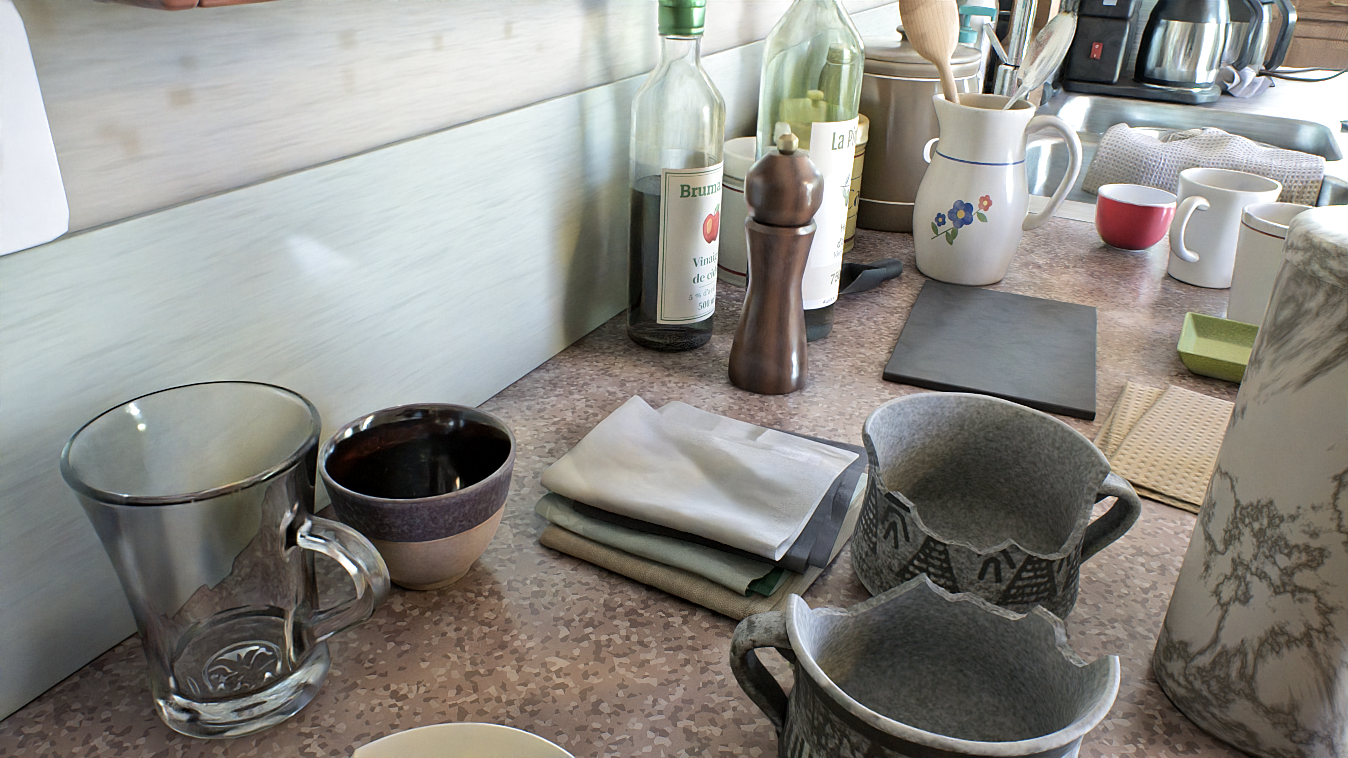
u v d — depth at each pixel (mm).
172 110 402
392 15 498
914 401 499
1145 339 773
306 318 485
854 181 902
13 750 379
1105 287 874
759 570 479
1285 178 1289
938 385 678
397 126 519
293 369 486
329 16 462
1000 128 805
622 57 707
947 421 504
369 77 494
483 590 473
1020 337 751
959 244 841
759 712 410
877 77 935
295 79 453
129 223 390
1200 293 869
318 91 467
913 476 516
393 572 452
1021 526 511
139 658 425
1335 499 346
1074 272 906
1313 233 340
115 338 396
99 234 380
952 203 832
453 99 554
